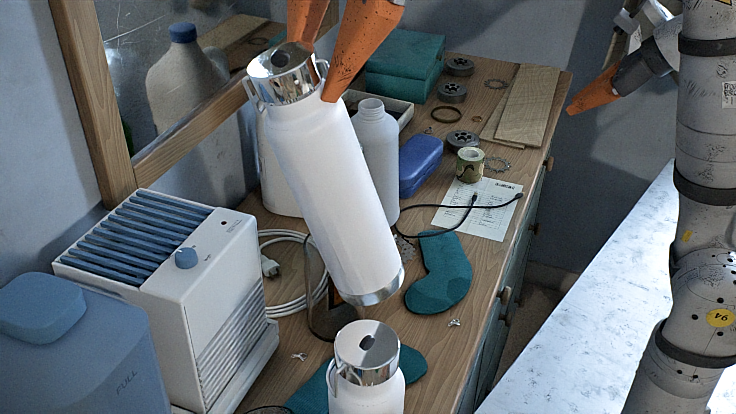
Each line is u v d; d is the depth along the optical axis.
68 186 0.823
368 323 0.627
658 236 1.326
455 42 1.915
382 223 0.641
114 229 0.785
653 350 0.850
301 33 0.579
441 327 0.978
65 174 0.814
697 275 0.762
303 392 0.870
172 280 0.710
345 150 0.578
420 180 1.245
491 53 1.893
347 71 0.540
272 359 0.927
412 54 1.525
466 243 1.131
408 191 1.217
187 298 0.697
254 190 1.244
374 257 0.643
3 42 0.689
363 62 0.540
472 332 0.971
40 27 0.728
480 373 1.330
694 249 0.796
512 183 1.274
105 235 0.775
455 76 1.635
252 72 0.544
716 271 0.753
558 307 1.166
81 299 0.615
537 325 2.128
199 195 1.109
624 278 1.227
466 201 1.226
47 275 0.632
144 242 0.761
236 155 1.194
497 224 1.173
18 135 0.734
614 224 2.051
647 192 1.445
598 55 1.787
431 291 1.023
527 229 1.689
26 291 0.615
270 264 1.058
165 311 0.704
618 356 1.080
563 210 2.090
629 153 1.907
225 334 0.793
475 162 1.243
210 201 1.147
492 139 1.392
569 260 2.186
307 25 0.578
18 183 0.749
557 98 1.551
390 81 1.506
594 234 2.097
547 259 2.217
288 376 0.904
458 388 0.892
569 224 2.111
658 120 1.824
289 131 0.555
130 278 0.714
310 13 0.575
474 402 1.375
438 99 1.539
